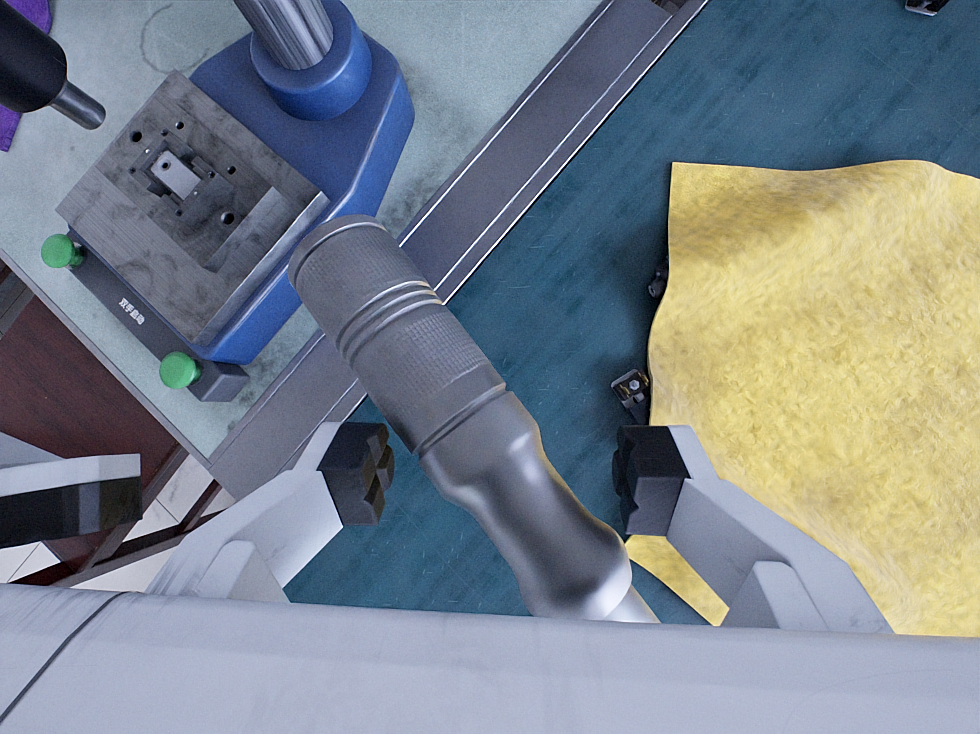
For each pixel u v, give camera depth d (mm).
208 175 292
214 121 330
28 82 200
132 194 316
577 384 358
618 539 84
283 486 79
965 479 320
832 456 331
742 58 365
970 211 334
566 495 85
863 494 326
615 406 353
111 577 1179
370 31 402
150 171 300
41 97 208
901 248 337
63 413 735
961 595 315
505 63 386
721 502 70
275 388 383
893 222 329
